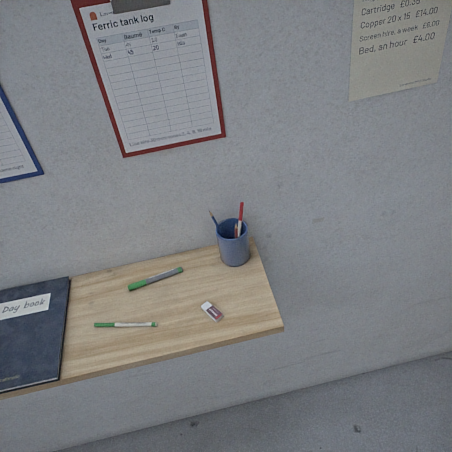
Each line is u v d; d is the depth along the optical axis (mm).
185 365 1560
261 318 1006
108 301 1091
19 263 1102
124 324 1024
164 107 904
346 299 1493
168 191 1050
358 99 988
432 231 1348
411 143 1104
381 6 861
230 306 1040
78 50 802
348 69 936
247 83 910
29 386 941
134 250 1152
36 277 1145
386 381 1840
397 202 1233
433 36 924
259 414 1796
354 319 1586
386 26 889
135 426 1780
